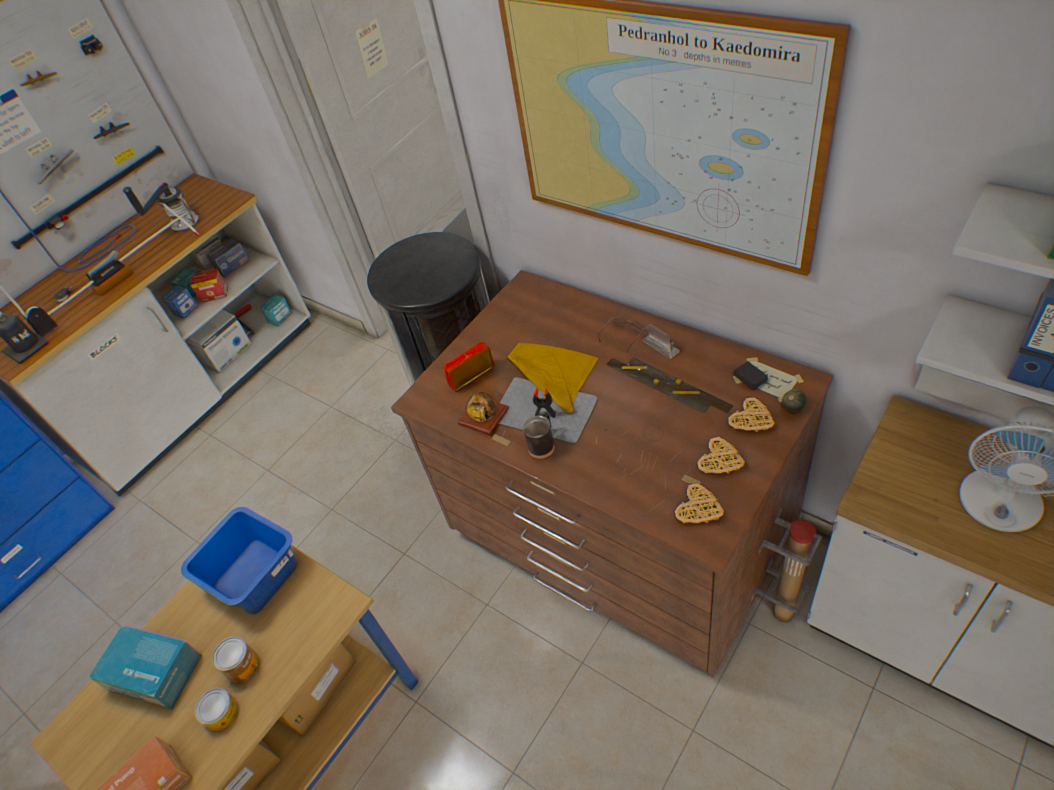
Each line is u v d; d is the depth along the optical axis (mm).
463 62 2425
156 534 3554
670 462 2286
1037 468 1793
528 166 2547
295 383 4071
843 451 2644
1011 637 2081
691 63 1939
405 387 3923
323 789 2694
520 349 2694
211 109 3557
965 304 1956
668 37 1926
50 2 3117
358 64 3390
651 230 2421
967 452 2150
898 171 1841
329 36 3208
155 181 3744
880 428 2247
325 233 3742
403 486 3510
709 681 2727
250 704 2228
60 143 3333
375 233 3831
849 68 1742
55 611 3362
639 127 2171
